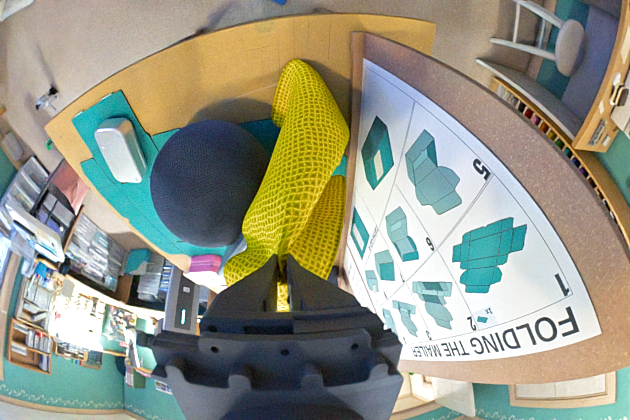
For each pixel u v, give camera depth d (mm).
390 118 201
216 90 229
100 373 1295
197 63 197
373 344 58
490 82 925
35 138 742
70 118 191
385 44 161
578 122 467
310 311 68
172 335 54
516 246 92
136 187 333
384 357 56
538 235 75
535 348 68
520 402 668
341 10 697
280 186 163
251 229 191
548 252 68
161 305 2419
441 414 1380
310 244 176
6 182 618
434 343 204
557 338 53
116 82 183
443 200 158
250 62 209
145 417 1329
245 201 216
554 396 393
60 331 1000
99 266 1684
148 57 174
